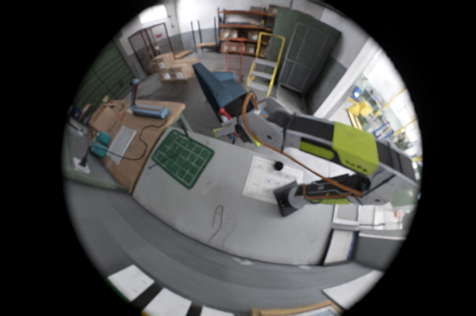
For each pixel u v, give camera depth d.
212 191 0.461
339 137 0.109
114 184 0.313
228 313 0.075
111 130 0.559
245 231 0.407
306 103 2.149
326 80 1.279
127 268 0.071
